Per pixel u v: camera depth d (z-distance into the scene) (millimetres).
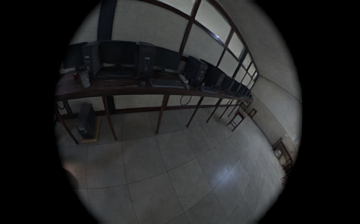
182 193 963
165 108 1996
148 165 1092
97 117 1152
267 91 3282
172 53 1073
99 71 736
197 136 1817
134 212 610
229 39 1401
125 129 1324
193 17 922
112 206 542
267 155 2294
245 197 1033
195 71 1231
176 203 847
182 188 1014
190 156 1428
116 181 769
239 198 1017
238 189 1155
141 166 1044
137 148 1198
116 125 1296
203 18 1768
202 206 877
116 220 447
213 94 1428
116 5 457
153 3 627
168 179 1051
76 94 436
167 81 1016
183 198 916
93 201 447
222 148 1810
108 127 1201
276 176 1573
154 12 729
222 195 1042
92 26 453
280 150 2381
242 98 2520
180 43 1181
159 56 1022
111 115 1376
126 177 862
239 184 1238
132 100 1472
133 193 766
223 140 2016
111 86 643
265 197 999
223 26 1632
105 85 622
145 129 1487
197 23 1010
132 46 782
